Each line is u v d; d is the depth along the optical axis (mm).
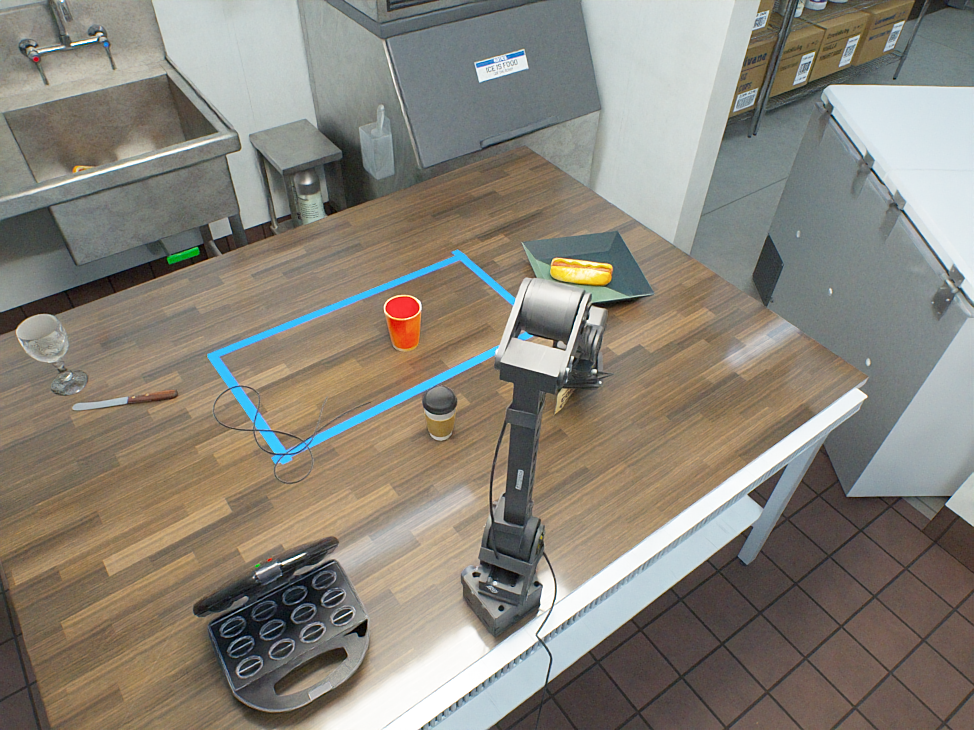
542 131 2491
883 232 2084
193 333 1609
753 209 3465
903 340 1993
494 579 1127
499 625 1126
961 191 1985
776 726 1831
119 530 1261
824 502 2308
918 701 1881
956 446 2111
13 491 1311
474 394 1501
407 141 2283
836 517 2269
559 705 1857
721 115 2330
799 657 1956
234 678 1051
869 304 2161
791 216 2677
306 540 1256
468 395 1499
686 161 2424
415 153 2276
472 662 1115
